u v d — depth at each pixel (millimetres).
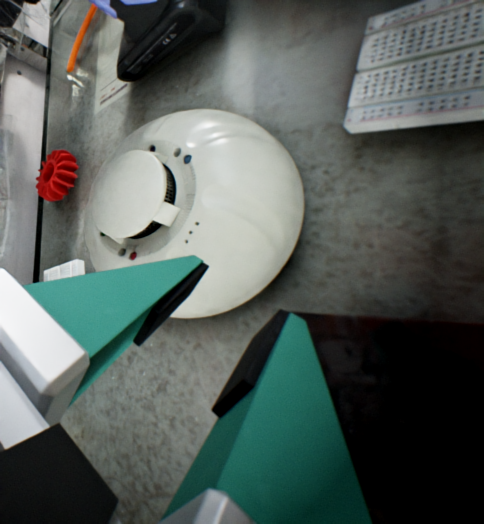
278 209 140
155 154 180
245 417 51
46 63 531
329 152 154
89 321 62
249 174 146
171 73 265
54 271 303
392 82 129
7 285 62
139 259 179
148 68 266
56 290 68
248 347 80
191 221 157
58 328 55
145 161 178
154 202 165
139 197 172
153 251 172
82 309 64
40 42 578
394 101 126
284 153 153
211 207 151
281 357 64
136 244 186
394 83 127
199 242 153
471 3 115
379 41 135
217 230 148
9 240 398
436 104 115
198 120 177
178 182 172
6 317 55
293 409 54
